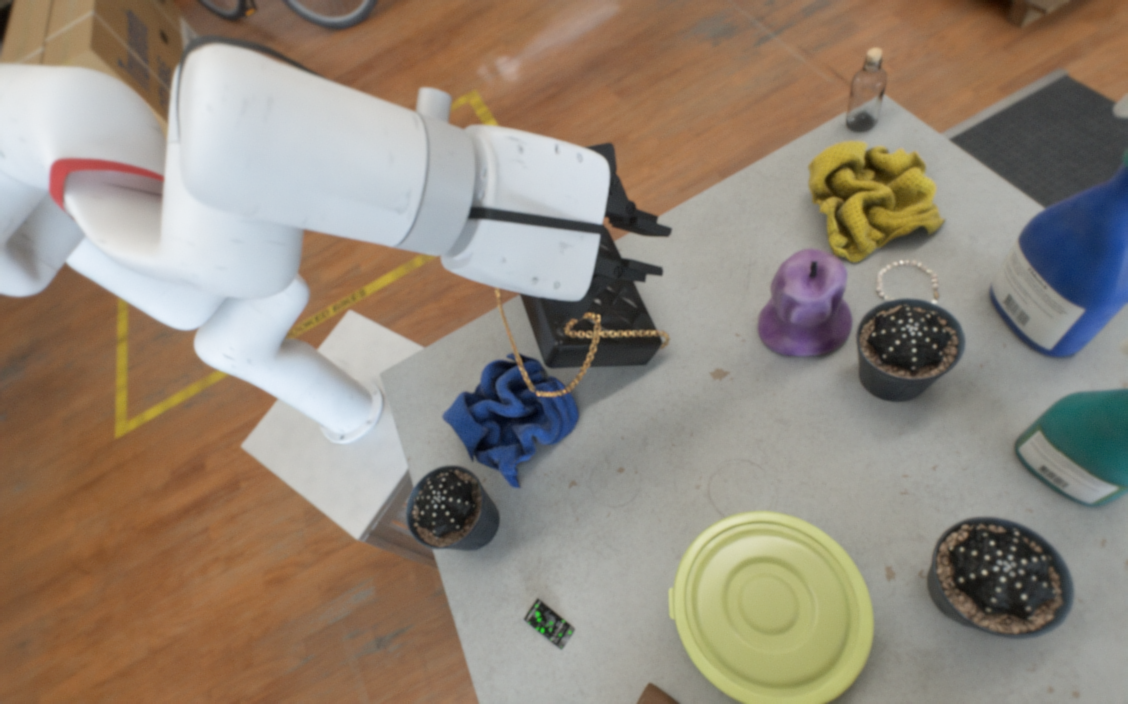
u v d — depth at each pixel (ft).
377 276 7.252
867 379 1.904
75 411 7.789
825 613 1.623
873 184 2.196
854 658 1.568
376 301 7.055
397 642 5.058
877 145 2.434
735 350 2.200
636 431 2.169
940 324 1.825
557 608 1.962
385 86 9.199
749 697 1.598
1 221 1.390
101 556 6.496
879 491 1.836
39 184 1.344
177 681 5.512
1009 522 1.489
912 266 2.145
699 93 7.049
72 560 6.596
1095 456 1.471
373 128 0.929
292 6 10.194
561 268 1.253
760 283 2.300
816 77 6.611
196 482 6.581
